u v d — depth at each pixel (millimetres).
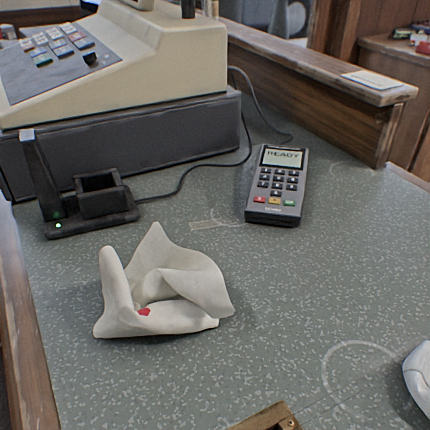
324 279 451
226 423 322
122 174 615
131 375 355
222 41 573
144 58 536
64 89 513
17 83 558
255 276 455
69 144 547
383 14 1918
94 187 547
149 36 555
